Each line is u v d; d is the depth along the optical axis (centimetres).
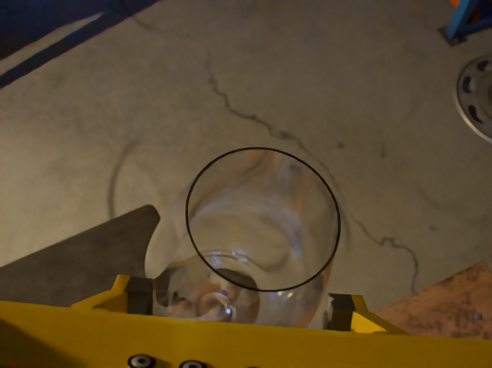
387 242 175.1
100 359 17.4
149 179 181.0
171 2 215.2
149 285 24.2
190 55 204.0
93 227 172.5
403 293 168.0
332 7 217.8
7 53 201.2
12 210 174.0
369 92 200.3
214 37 208.3
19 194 176.6
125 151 185.2
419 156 189.5
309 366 18.2
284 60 204.9
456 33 210.5
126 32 207.6
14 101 192.0
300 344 19.3
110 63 200.9
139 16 211.4
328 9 217.2
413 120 195.9
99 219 174.1
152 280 24.6
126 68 200.2
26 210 174.3
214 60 203.5
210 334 19.4
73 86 195.8
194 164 184.2
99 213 175.0
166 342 18.7
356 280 169.2
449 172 187.3
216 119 192.3
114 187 179.2
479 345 20.1
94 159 183.3
